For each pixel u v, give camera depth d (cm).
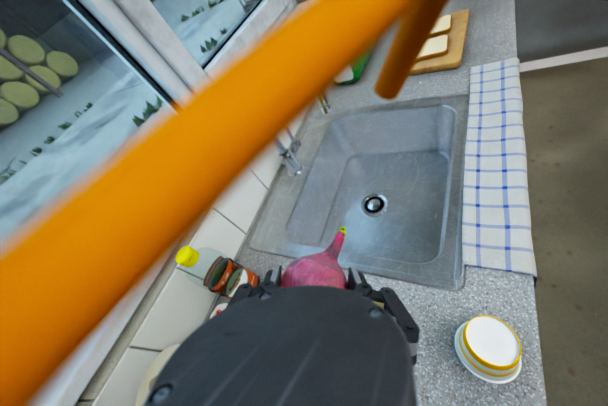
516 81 64.8
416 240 69.8
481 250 46.5
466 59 77.4
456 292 44.6
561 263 113.5
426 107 73.0
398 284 49.2
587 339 98.2
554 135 146.9
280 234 68.0
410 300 46.8
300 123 93.1
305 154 82.7
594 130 139.9
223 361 6.0
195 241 58.9
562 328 102.3
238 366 5.8
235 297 20.5
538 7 212.9
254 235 71.4
